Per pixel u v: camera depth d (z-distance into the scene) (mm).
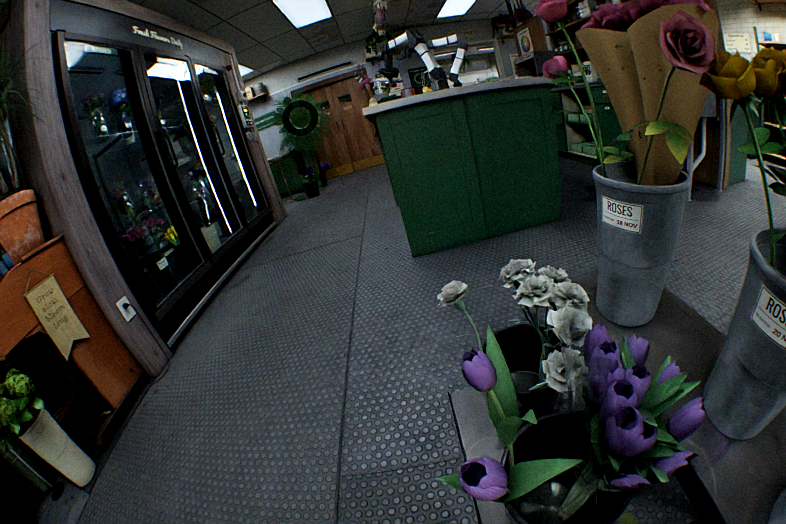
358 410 875
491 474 165
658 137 287
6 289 469
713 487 142
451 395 714
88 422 867
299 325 1399
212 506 579
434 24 4758
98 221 1029
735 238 937
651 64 227
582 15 2020
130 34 1131
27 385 436
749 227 946
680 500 311
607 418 180
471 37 4887
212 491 629
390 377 977
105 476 618
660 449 141
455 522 496
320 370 1078
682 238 1129
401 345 1112
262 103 5242
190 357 1340
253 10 2395
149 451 767
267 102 5246
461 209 1650
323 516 557
